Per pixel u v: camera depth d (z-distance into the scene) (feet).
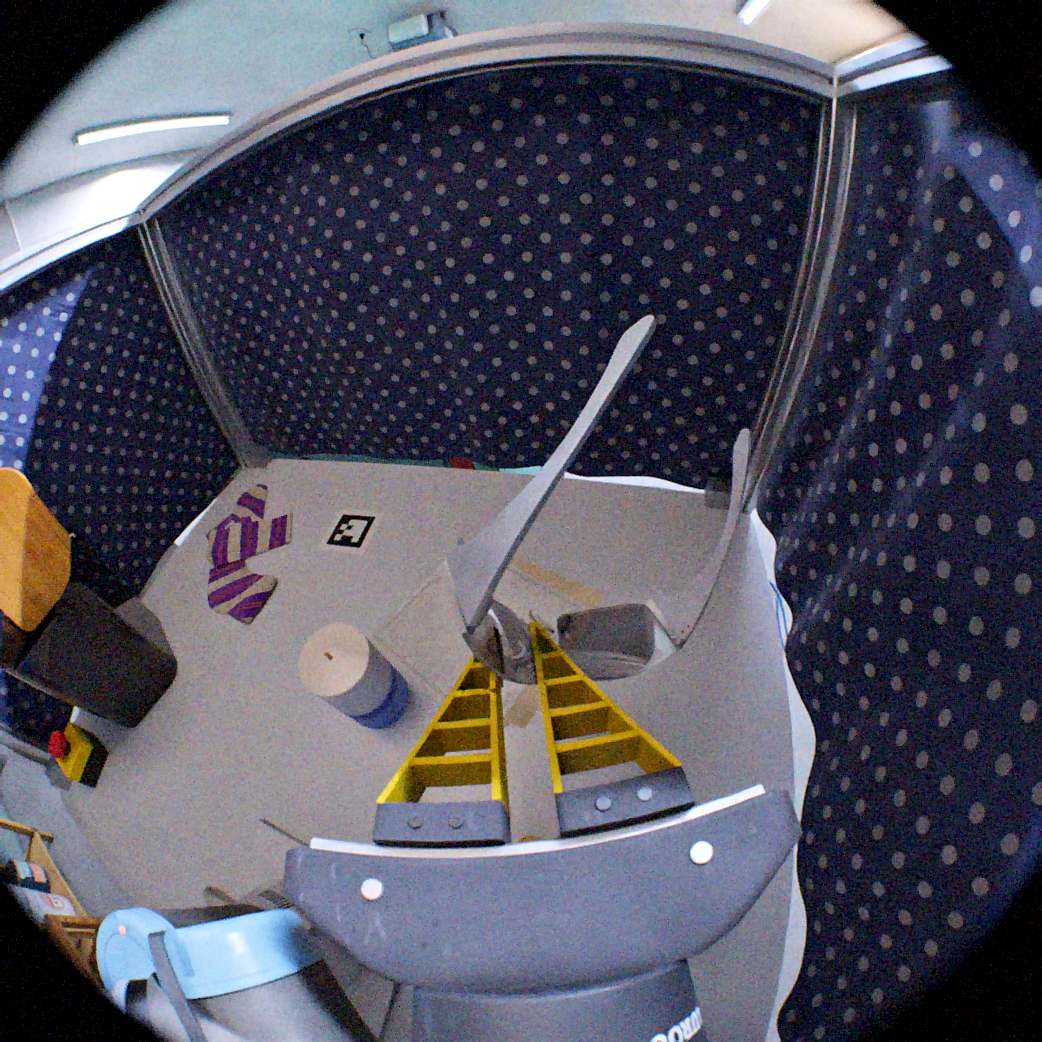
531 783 1.013
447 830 0.257
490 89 0.775
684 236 1.069
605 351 1.491
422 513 1.878
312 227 1.204
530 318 1.479
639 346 0.364
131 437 1.447
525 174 1.021
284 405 2.066
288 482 2.162
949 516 0.509
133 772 0.874
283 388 1.980
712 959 0.522
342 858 0.213
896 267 0.612
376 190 1.112
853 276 0.813
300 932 0.212
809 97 0.461
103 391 1.199
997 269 0.258
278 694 1.223
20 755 0.518
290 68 2.952
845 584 0.920
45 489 0.915
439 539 1.750
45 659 0.599
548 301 1.397
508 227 1.199
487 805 0.279
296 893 0.178
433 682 1.265
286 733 1.115
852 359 0.942
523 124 0.868
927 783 0.385
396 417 1.977
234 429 2.090
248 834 0.824
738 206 0.900
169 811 0.806
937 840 0.274
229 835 0.805
